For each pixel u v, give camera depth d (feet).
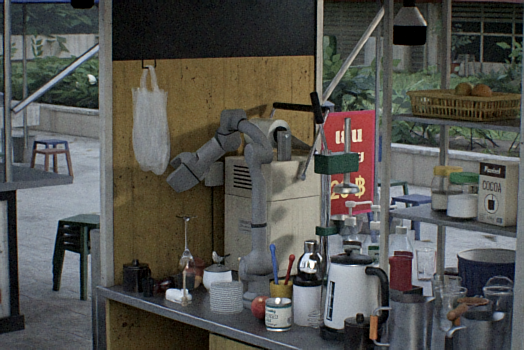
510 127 10.221
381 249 11.389
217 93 13.666
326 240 13.053
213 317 11.659
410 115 11.210
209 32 13.493
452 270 12.764
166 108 13.202
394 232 31.411
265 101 14.169
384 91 11.192
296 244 13.479
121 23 12.677
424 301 10.293
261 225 12.107
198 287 12.935
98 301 15.587
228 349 11.377
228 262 13.785
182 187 12.867
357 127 15.264
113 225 12.888
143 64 12.929
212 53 13.555
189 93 13.395
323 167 12.914
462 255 12.287
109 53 12.581
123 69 12.760
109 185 12.763
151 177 13.165
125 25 12.714
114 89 12.710
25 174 18.251
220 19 13.579
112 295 12.713
